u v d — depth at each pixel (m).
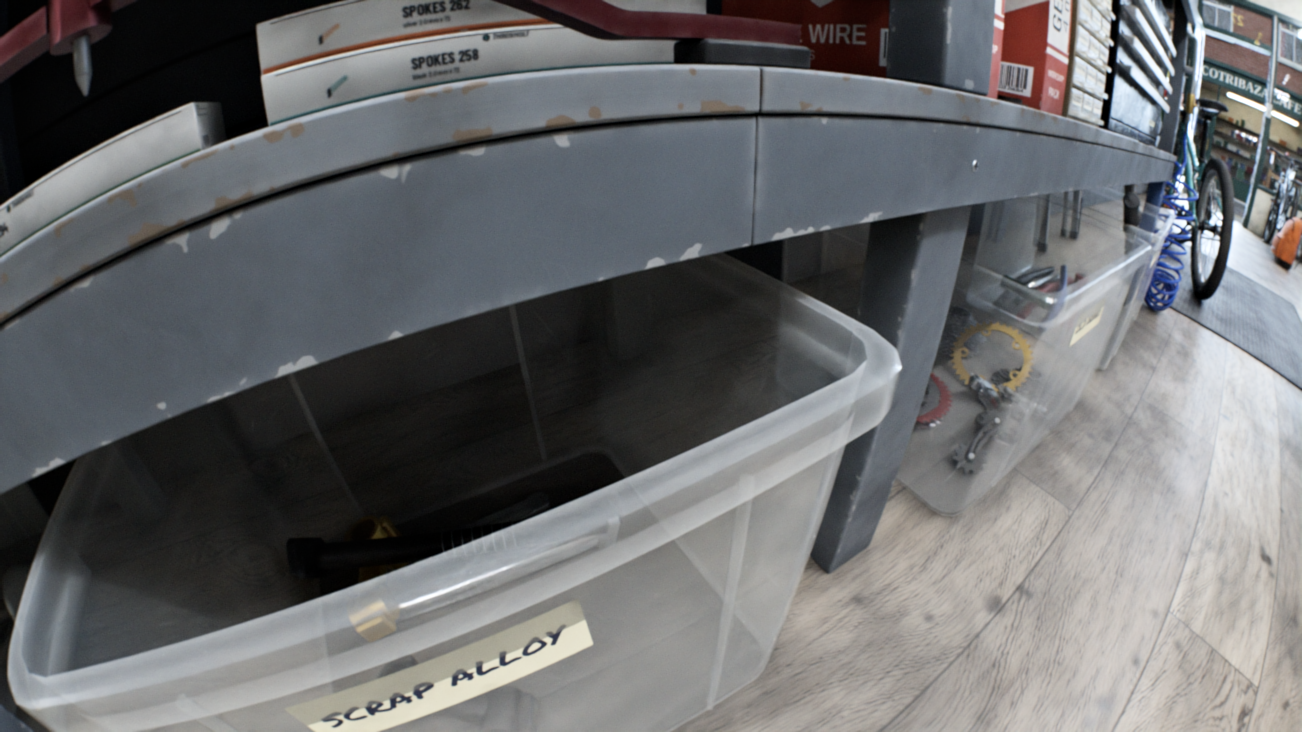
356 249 0.123
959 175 0.259
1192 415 0.637
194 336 0.103
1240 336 0.899
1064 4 0.348
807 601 0.456
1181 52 0.670
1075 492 0.535
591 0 0.171
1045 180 0.335
